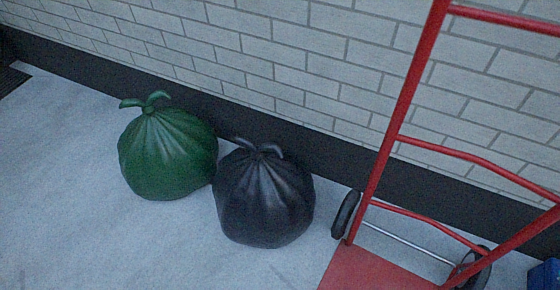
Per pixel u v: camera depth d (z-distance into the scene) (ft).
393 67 2.742
